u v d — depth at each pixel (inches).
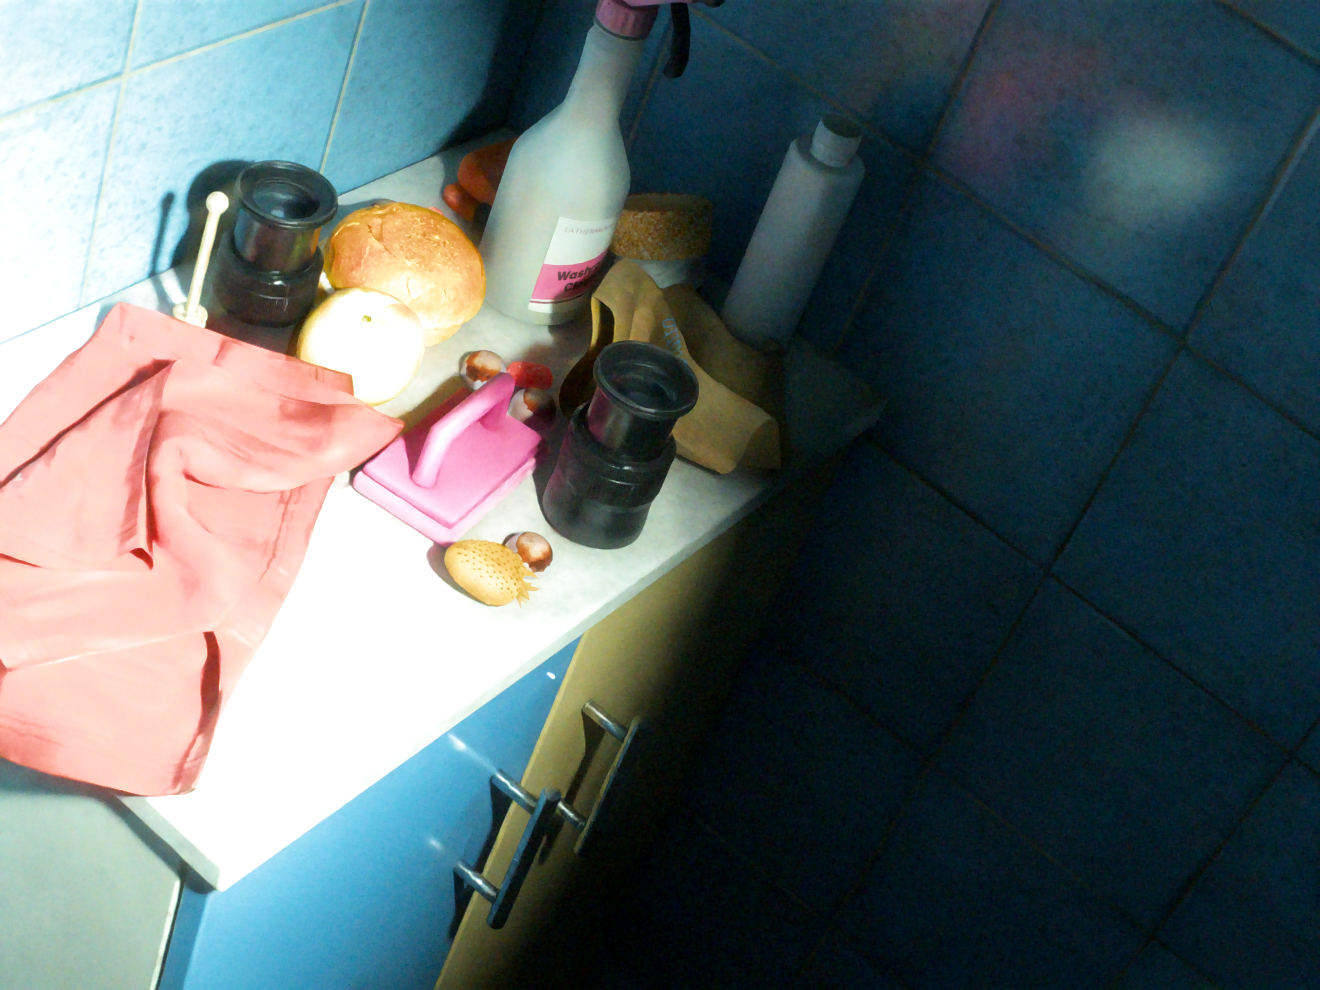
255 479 45.31
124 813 40.21
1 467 43.98
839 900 64.54
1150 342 50.88
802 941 66.22
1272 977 56.02
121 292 49.47
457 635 44.79
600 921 69.13
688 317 53.32
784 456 52.48
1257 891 55.24
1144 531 53.07
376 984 52.47
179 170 48.70
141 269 49.96
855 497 58.09
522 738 49.46
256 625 42.51
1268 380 49.39
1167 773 55.52
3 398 45.62
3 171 43.42
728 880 67.09
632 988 72.07
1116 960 59.03
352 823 43.55
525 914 60.33
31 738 39.82
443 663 44.08
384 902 48.73
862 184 53.98
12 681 40.15
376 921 49.15
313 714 41.94
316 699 42.26
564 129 50.66
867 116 53.08
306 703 42.10
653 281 52.86
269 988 45.84
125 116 45.72
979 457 55.17
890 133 52.89
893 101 52.46
